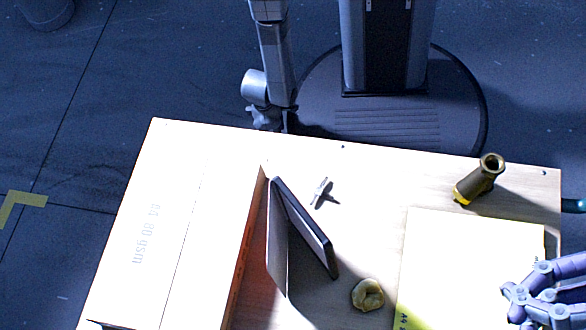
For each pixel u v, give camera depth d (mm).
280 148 945
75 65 2129
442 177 881
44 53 2182
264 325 812
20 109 2067
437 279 793
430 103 1537
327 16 2071
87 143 1953
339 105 1574
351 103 1571
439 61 1597
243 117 1914
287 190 710
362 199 882
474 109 1510
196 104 1966
